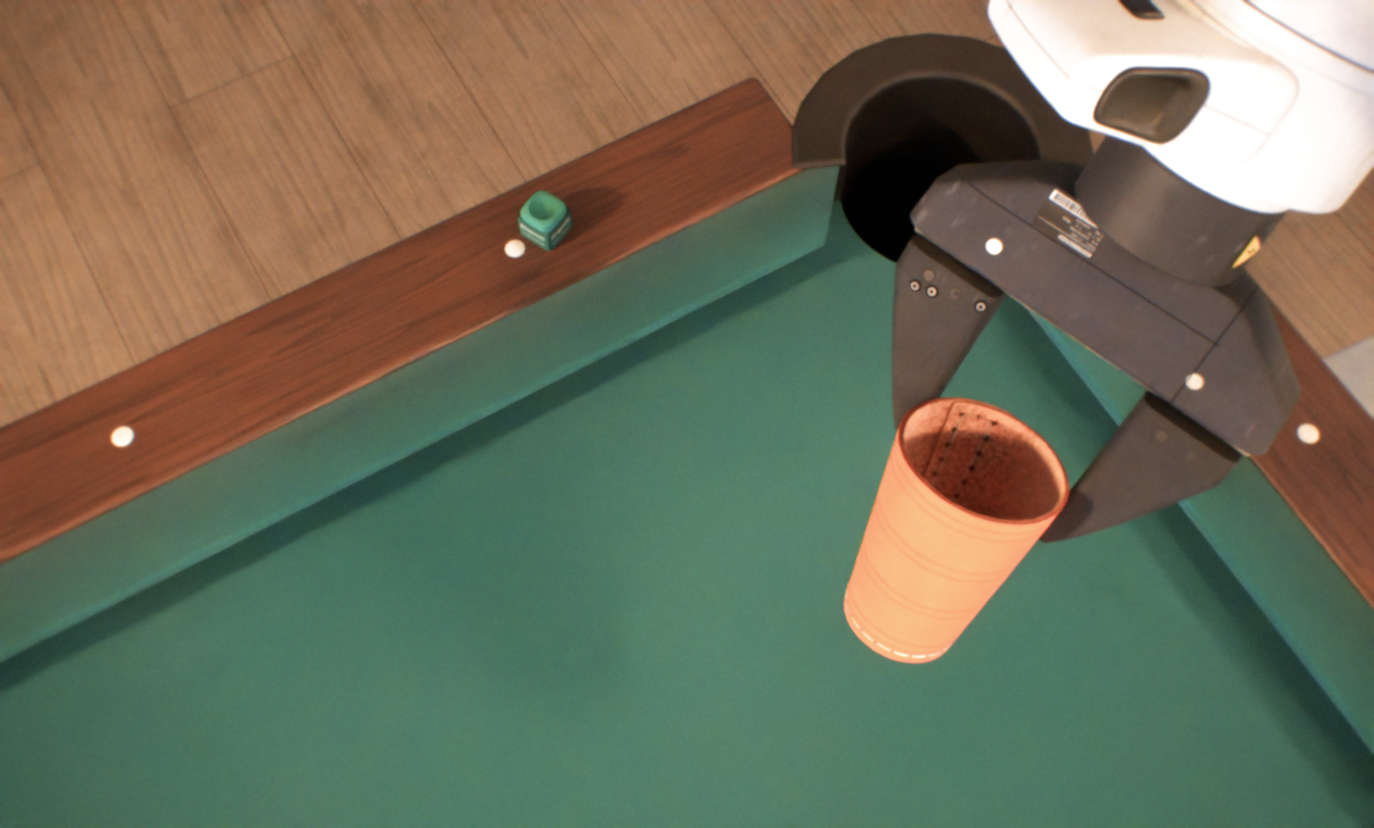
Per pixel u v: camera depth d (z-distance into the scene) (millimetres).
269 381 776
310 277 1719
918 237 507
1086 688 753
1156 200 433
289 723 738
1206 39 391
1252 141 398
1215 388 462
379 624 761
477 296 801
